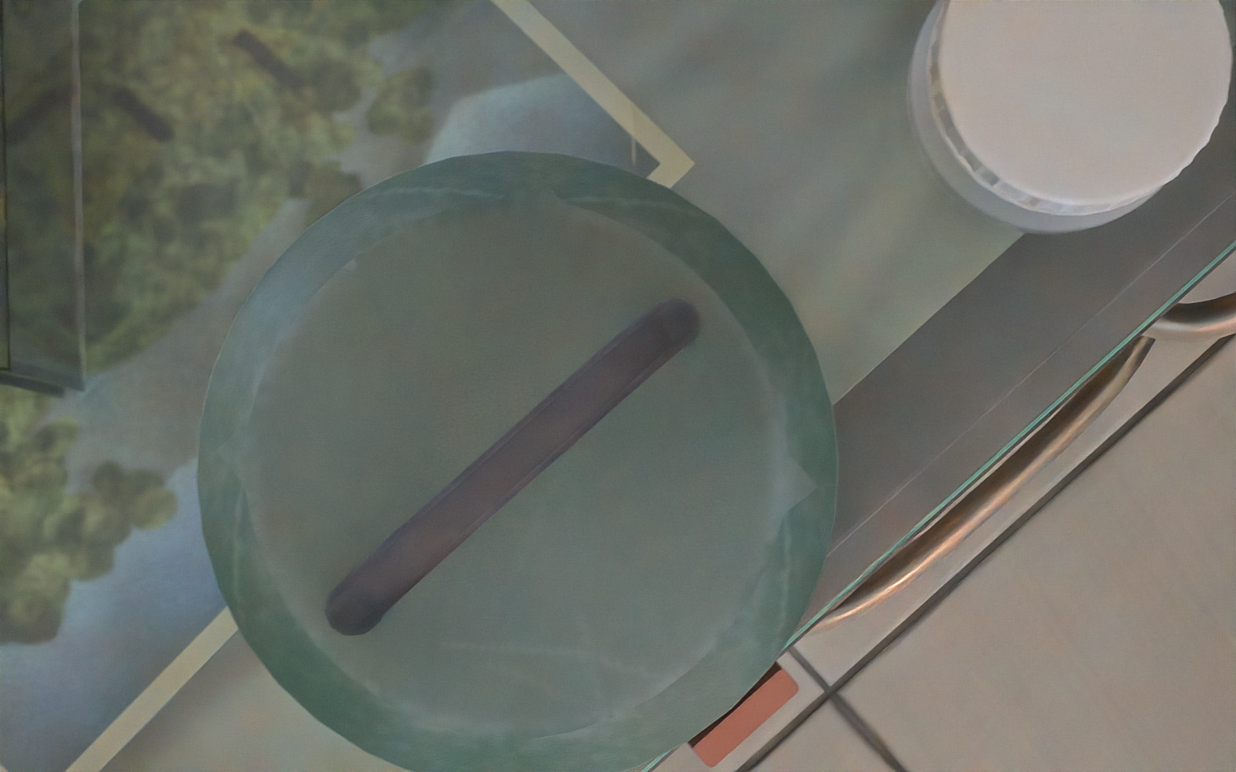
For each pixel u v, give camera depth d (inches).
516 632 16.31
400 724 16.54
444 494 15.34
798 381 16.70
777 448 16.47
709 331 16.43
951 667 52.92
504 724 16.41
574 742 16.53
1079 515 53.00
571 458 16.28
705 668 16.51
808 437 16.67
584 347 16.33
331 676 16.52
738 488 16.40
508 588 16.27
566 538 16.27
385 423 16.31
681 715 16.65
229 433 16.63
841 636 52.93
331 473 16.35
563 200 16.56
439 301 16.38
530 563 16.26
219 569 16.78
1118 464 53.03
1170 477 53.03
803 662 52.99
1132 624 52.96
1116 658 52.94
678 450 16.34
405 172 16.89
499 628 16.31
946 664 52.92
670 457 16.33
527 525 16.27
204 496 16.79
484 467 15.31
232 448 16.59
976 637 52.93
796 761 52.88
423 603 16.31
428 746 16.60
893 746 52.87
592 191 16.67
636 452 16.30
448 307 16.37
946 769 52.87
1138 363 31.99
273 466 16.41
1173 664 52.94
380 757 16.80
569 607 16.30
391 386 16.33
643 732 16.62
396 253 16.45
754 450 16.42
